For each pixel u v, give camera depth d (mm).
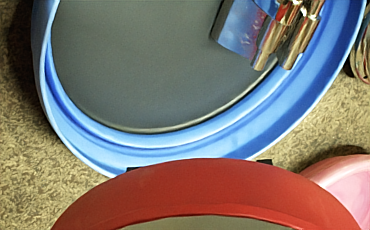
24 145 397
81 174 427
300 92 444
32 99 384
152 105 420
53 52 372
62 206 433
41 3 332
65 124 380
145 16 383
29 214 425
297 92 445
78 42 375
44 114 393
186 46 406
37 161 407
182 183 158
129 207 153
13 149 395
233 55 427
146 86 410
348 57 481
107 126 412
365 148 542
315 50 439
